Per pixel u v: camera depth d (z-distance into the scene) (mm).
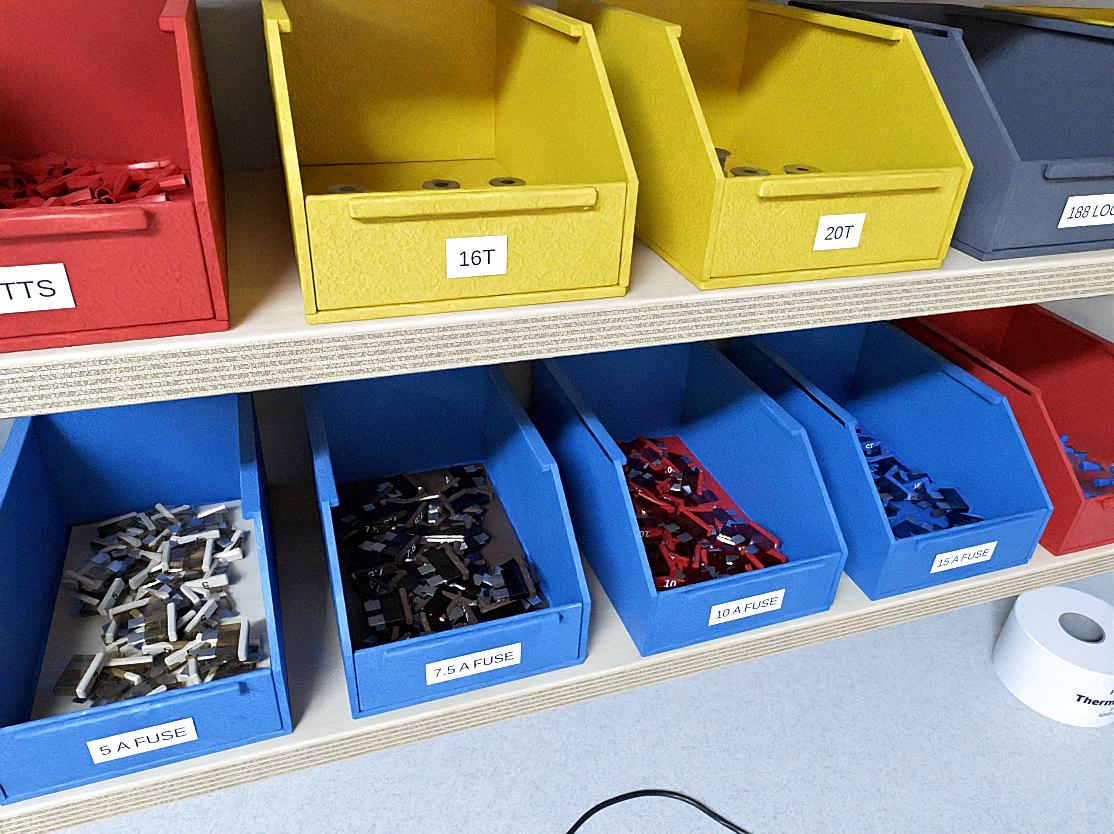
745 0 387
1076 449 502
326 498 328
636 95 298
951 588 412
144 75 325
